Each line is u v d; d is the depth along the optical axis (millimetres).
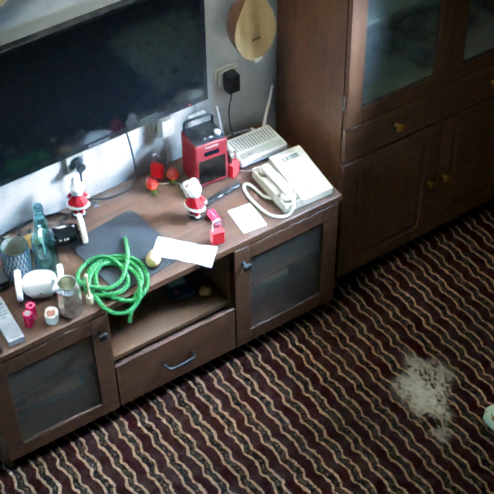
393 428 3698
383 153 3777
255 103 3886
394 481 3562
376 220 3980
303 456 3632
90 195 3718
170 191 3693
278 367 3875
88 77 3279
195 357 3703
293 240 3862
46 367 3513
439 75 3696
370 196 3878
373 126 3664
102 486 3566
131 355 3592
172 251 3507
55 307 3369
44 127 3298
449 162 4017
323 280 3896
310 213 3639
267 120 3969
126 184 3718
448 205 4176
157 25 3304
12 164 3313
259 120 3947
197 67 3488
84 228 3474
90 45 3213
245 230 3568
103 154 3643
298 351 3920
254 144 3790
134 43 3297
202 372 3866
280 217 3597
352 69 3448
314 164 3702
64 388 3693
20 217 3606
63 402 3690
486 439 3660
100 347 3462
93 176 3676
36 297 3379
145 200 3666
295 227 3639
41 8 3181
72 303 3291
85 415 3619
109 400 3641
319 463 3613
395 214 4022
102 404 3636
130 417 3744
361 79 3498
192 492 3548
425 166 3951
